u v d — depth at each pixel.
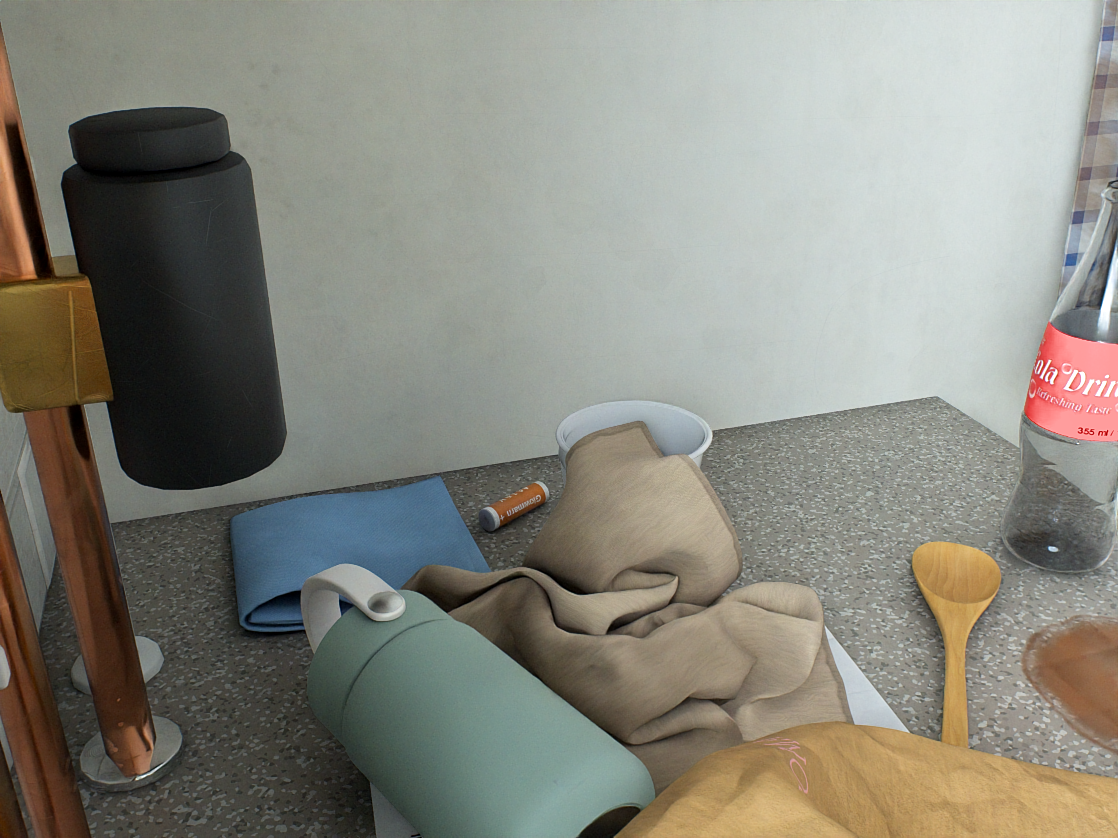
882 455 0.751
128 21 0.586
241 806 0.468
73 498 0.432
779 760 0.353
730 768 0.347
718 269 0.745
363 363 0.698
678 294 0.743
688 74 0.685
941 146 0.757
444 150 0.660
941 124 0.750
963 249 0.795
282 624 0.580
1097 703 0.513
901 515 0.677
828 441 0.773
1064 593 0.597
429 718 0.412
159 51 0.595
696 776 0.355
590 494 0.537
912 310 0.803
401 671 0.431
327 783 0.479
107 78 0.593
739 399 0.791
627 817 0.390
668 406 0.598
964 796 0.397
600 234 0.710
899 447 0.761
